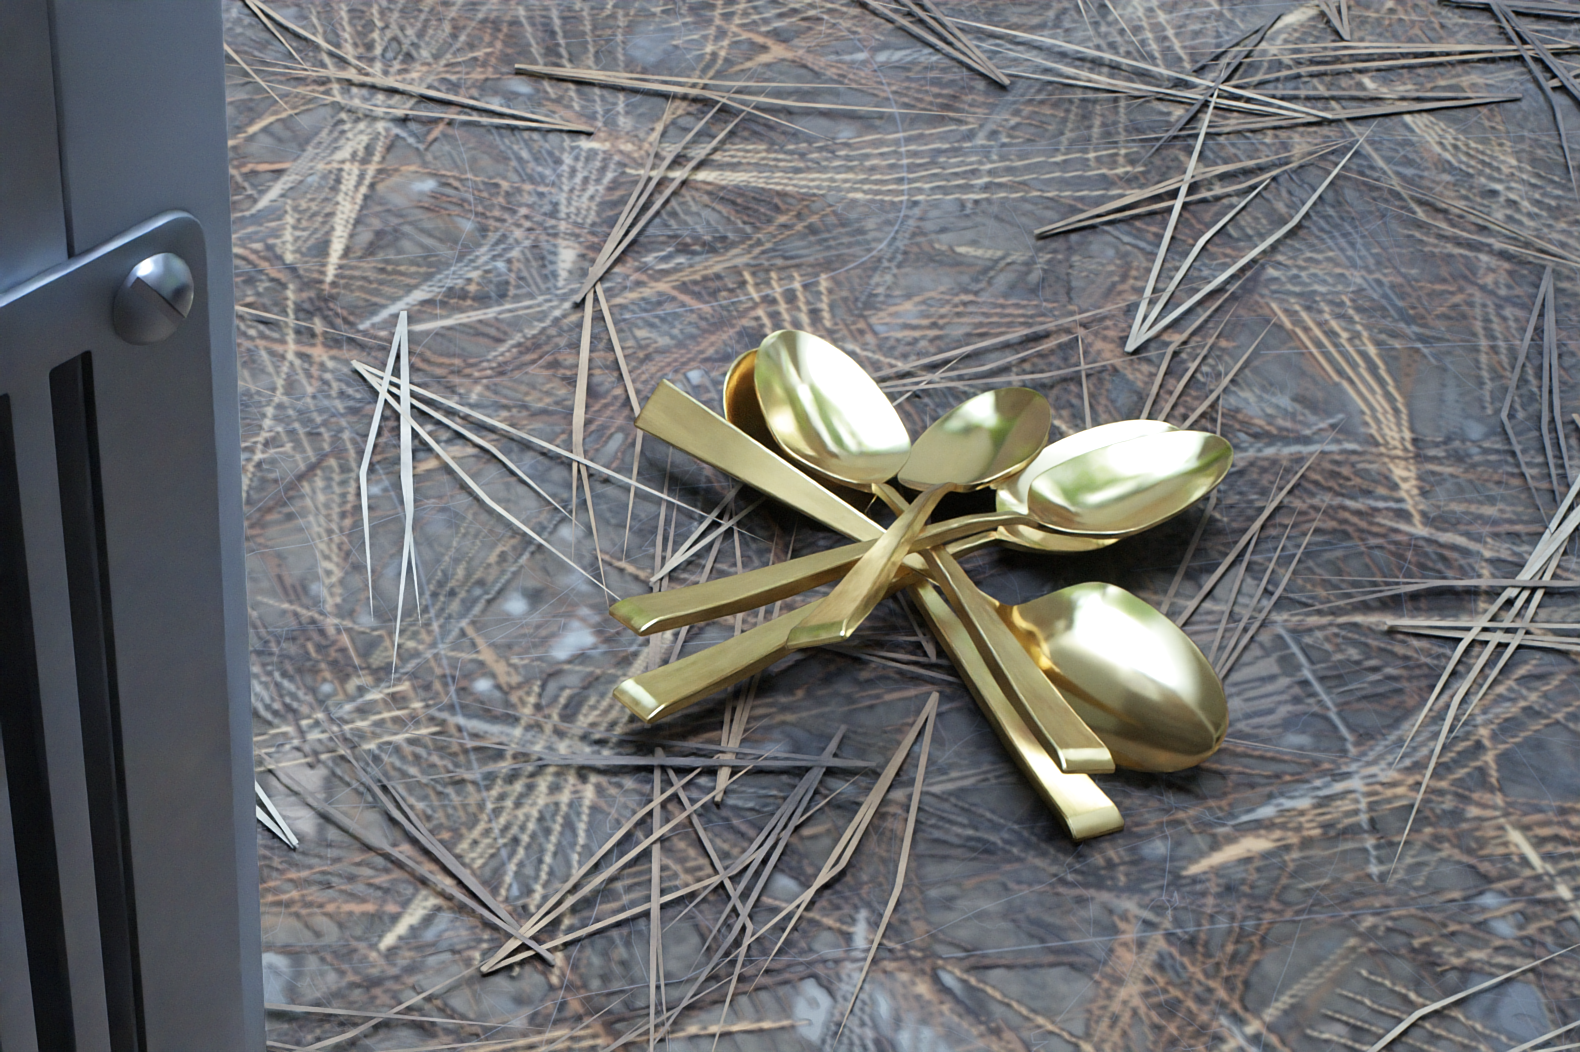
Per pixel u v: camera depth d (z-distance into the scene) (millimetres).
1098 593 649
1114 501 689
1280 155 782
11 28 307
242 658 383
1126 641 643
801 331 715
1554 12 821
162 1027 410
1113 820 640
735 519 698
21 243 323
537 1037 606
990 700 658
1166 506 680
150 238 332
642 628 634
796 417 704
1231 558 690
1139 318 742
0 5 305
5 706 391
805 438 700
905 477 704
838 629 608
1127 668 642
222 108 331
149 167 329
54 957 417
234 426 359
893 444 702
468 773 650
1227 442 689
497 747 654
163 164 330
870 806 643
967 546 680
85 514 353
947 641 668
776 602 681
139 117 324
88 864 382
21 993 387
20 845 408
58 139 320
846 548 658
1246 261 755
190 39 323
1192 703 639
